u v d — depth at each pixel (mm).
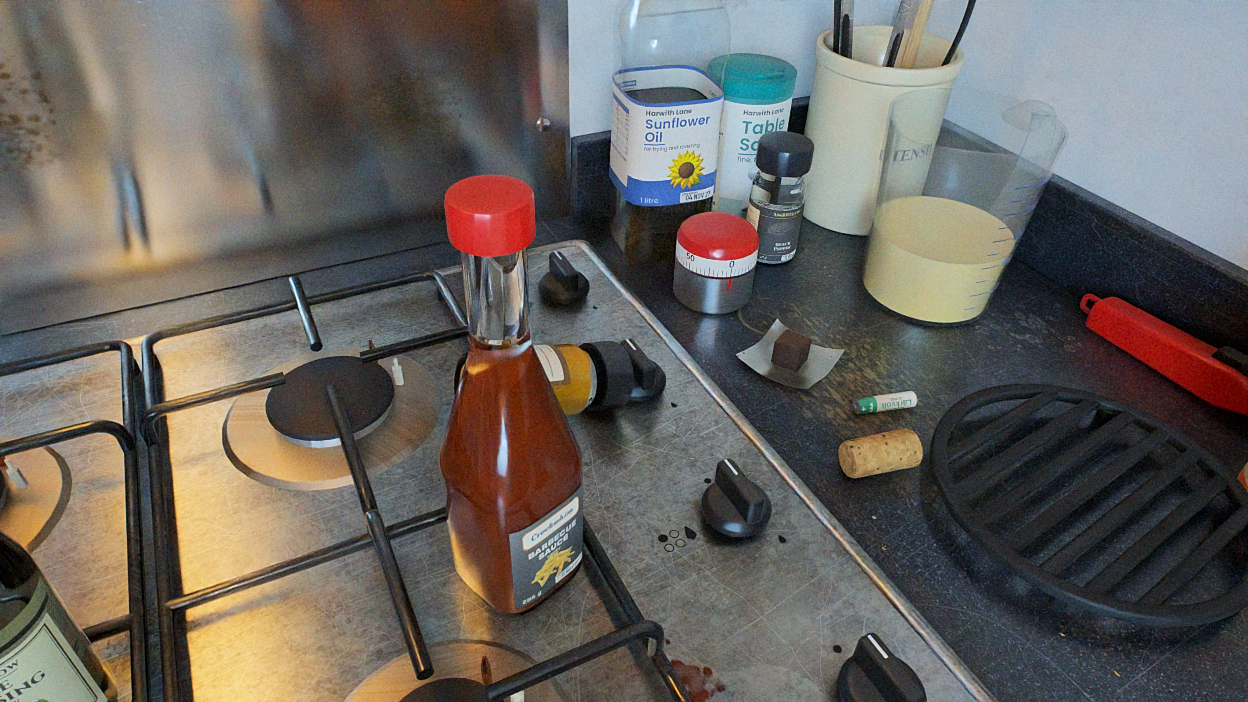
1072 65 630
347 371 513
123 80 517
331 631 389
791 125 774
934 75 633
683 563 427
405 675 369
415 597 405
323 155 602
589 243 683
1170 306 590
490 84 630
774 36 730
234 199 590
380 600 403
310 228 629
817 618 403
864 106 653
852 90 652
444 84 613
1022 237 689
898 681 346
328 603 401
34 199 532
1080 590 410
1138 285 608
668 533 442
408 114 614
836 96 665
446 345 566
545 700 362
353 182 624
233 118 559
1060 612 420
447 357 556
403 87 600
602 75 674
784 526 449
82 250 563
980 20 693
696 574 422
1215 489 469
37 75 495
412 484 464
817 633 397
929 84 636
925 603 422
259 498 452
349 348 555
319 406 486
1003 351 595
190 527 435
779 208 661
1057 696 384
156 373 533
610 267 654
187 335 566
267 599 402
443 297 606
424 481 466
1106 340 610
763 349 585
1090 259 638
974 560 445
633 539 438
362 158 617
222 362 544
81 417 498
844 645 392
